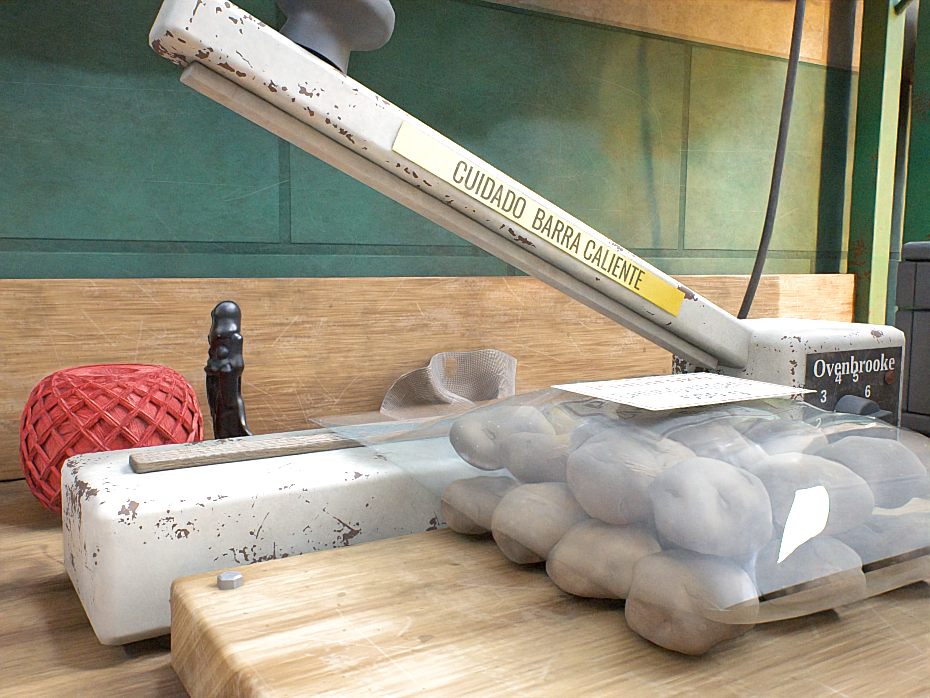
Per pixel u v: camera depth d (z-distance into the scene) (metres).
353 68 0.644
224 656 0.232
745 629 0.224
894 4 0.897
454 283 0.666
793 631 0.247
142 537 0.287
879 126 0.906
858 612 0.261
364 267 0.663
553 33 0.736
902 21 0.906
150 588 0.290
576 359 0.738
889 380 0.495
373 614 0.255
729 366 0.487
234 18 0.314
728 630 0.222
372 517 0.332
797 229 0.927
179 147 0.583
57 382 0.436
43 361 0.520
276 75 0.324
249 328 0.584
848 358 0.476
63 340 0.524
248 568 0.291
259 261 0.619
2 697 0.270
